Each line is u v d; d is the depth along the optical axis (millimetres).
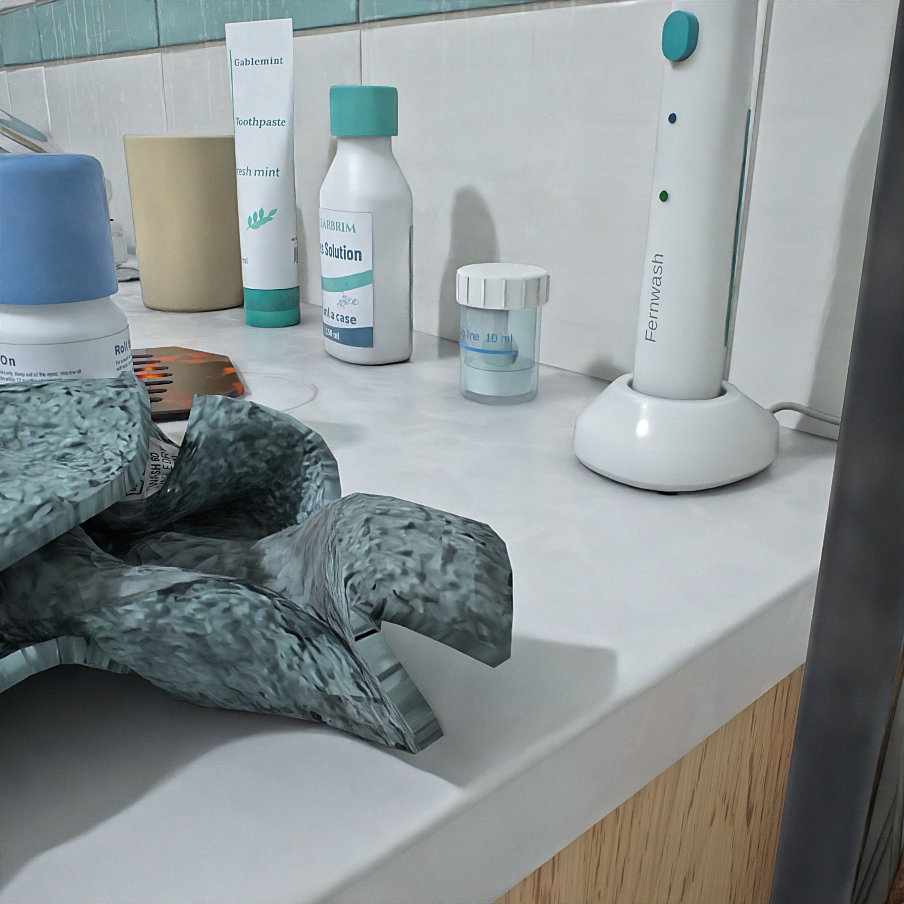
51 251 265
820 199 331
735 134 269
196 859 143
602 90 392
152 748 169
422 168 488
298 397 388
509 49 425
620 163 393
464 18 443
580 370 437
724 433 288
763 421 301
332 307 441
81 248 271
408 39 474
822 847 75
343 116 410
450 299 495
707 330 287
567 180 417
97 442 188
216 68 622
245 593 159
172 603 157
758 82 341
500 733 175
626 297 407
